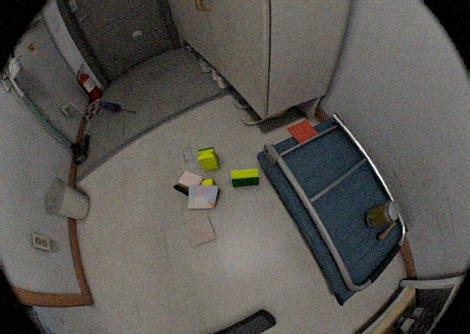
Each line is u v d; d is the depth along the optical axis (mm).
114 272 505
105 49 975
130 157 766
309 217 429
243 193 622
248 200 608
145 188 675
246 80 517
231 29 384
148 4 814
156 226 595
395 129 341
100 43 874
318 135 523
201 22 547
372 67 311
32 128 356
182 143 758
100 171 758
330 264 359
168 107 896
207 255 533
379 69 289
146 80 1126
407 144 308
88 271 496
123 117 938
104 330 326
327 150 515
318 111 703
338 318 346
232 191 630
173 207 625
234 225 573
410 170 322
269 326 352
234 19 332
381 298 324
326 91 579
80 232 597
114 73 1291
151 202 643
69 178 700
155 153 753
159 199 645
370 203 413
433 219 217
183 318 420
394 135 355
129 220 614
